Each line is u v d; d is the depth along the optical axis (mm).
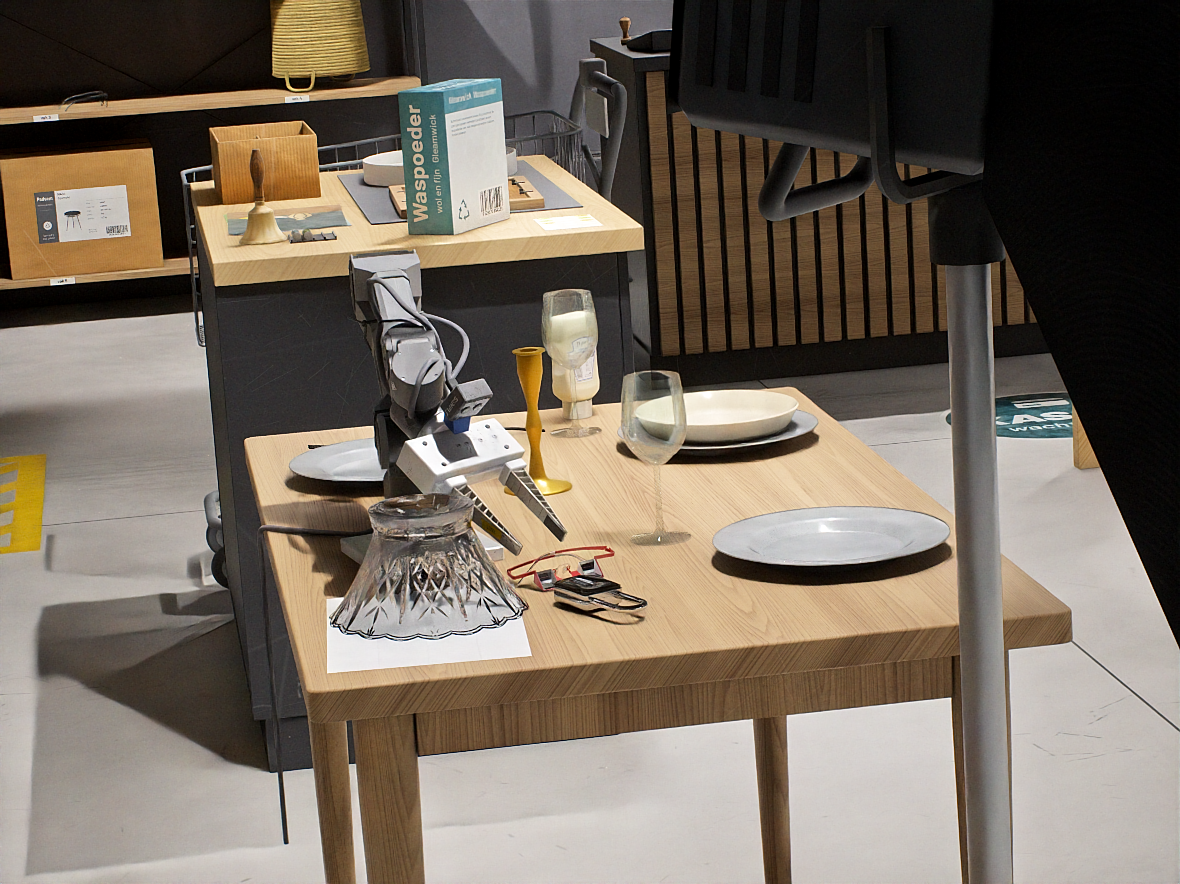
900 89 1510
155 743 5449
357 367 5109
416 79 10324
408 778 3137
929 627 3127
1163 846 4617
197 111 10429
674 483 3839
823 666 3116
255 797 5115
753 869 4628
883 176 1511
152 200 10056
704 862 4671
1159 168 1321
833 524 3526
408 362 3363
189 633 6168
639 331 8466
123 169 10019
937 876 4550
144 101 10144
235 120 10456
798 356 8401
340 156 10539
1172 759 5013
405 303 3488
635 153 8253
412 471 3348
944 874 4557
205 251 5497
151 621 6278
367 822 3147
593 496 3796
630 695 3172
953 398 1605
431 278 5099
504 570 3461
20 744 5495
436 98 5107
